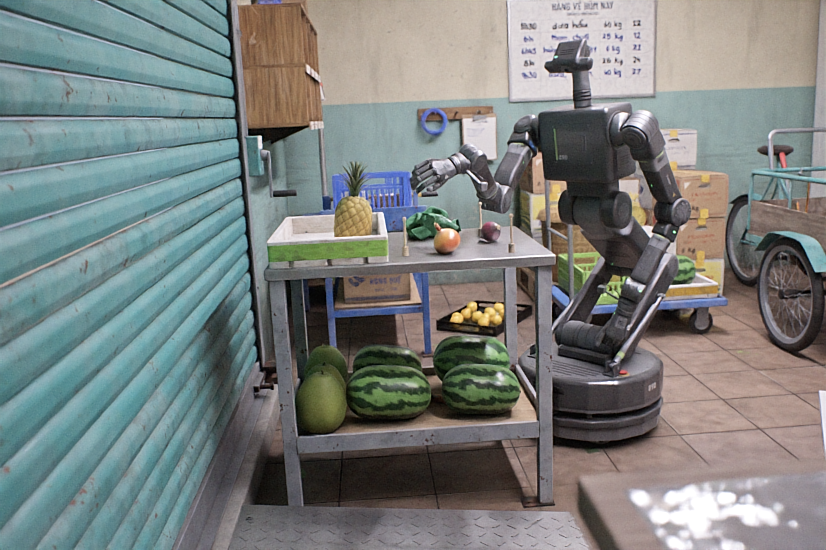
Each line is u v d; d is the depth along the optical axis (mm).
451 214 5230
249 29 3251
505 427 2215
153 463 1625
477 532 2087
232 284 2662
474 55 5026
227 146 2712
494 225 2332
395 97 5046
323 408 2216
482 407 2301
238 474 2343
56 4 1233
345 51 4964
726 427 2766
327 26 4925
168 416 1784
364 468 2574
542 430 2227
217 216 2485
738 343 3729
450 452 2667
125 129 1564
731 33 5112
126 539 1426
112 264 1441
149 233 1695
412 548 1988
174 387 1830
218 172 2521
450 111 5067
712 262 4535
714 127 5234
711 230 4504
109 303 1412
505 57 5043
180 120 2071
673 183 2529
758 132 5263
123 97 1560
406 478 2489
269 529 2034
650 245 2585
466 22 4980
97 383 1344
